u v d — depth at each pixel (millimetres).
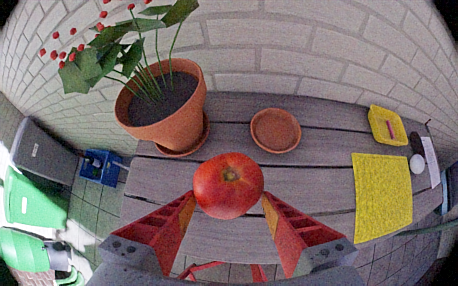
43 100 447
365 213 232
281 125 347
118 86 417
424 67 124
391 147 290
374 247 645
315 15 189
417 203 186
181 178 321
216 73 371
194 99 210
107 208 1018
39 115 612
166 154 324
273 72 346
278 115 360
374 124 302
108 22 210
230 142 349
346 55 244
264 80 372
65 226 890
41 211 604
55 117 631
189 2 132
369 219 222
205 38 280
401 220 188
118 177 1142
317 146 323
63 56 79
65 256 708
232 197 111
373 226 212
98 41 104
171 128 212
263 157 326
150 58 325
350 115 352
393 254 522
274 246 242
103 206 1027
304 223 80
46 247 524
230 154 137
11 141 433
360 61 242
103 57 125
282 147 323
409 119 319
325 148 319
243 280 740
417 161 205
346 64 267
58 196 912
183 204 105
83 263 740
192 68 262
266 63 321
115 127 698
